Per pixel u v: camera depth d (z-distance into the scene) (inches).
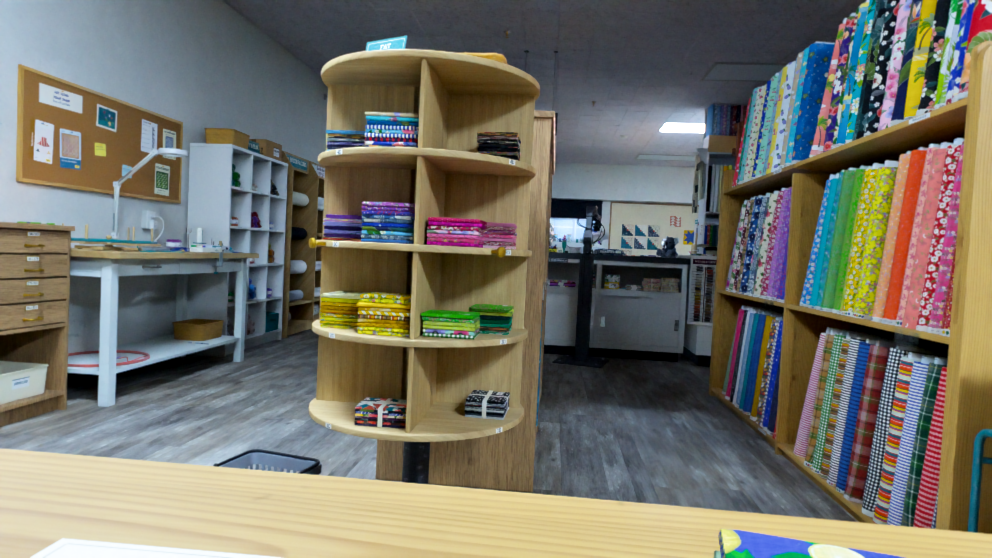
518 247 73.38
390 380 72.28
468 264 74.04
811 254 107.36
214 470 13.51
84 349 147.50
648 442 118.75
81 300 145.76
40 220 133.09
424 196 62.85
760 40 210.76
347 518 11.45
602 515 12.12
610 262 214.17
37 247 113.61
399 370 72.14
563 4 188.12
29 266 112.10
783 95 125.25
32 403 116.32
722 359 162.22
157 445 103.80
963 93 66.88
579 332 204.17
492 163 63.78
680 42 216.03
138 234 164.38
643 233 509.96
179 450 101.85
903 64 80.48
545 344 217.29
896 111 80.55
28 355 122.27
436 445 91.99
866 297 87.10
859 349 90.15
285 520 11.24
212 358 181.69
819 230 105.97
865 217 89.65
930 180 75.06
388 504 12.15
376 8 198.49
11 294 108.70
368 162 67.55
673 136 378.93
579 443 115.97
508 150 67.36
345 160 66.85
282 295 221.91
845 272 94.98
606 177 503.27
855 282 89.99
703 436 124.70
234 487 12.64
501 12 196.66
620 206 511.31
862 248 89.70
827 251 100.51
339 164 70.40
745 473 103.84
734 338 151.94
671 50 224.67
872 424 86.32
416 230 61.04
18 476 12.70
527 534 11.14
